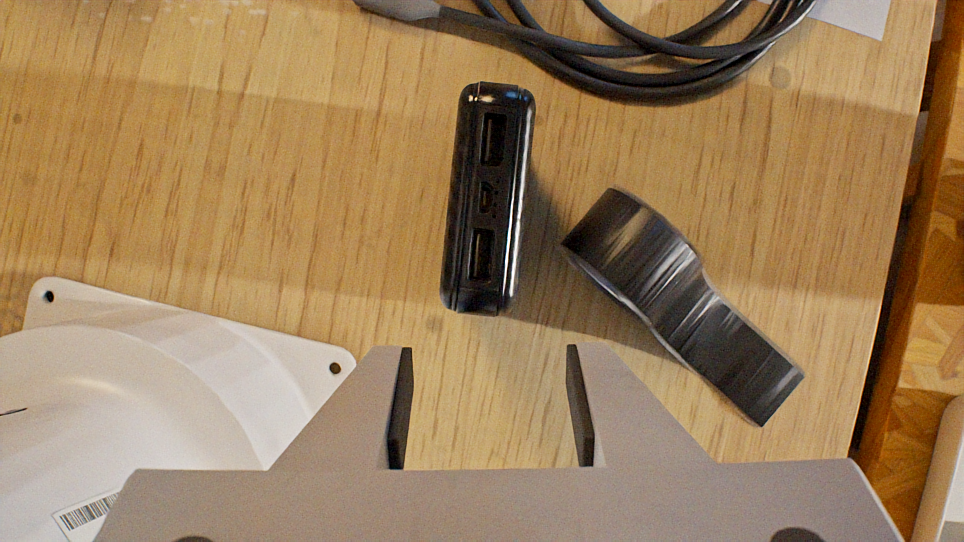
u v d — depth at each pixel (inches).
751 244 12.34
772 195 12.32
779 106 12.29
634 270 10.66
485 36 12.26
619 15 12.25
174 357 9.40
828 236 12.34
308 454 5.24
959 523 14.75
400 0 11.83
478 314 8.89
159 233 12.32
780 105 12.29
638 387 5.99
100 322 9.78
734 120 12.29
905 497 14.83
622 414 5.63
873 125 12.30
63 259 12.33
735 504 3.63
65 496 7.04
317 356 12.14
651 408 5.70
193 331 10.86
